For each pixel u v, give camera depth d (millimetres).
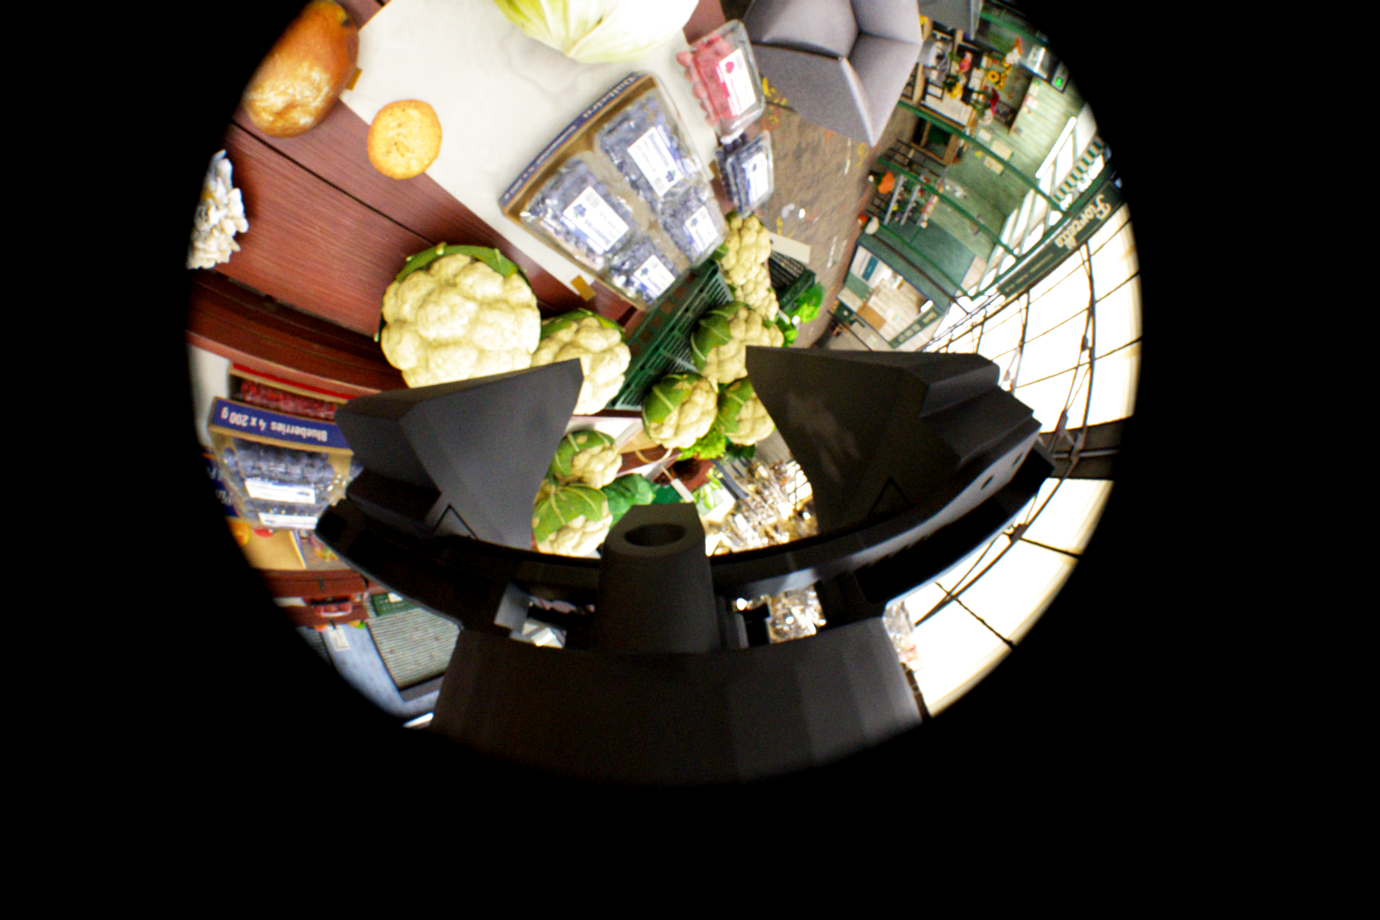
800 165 1975
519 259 309
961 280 3620
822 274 4637
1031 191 1919
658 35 132
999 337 2399
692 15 201
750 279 740
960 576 811
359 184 141
